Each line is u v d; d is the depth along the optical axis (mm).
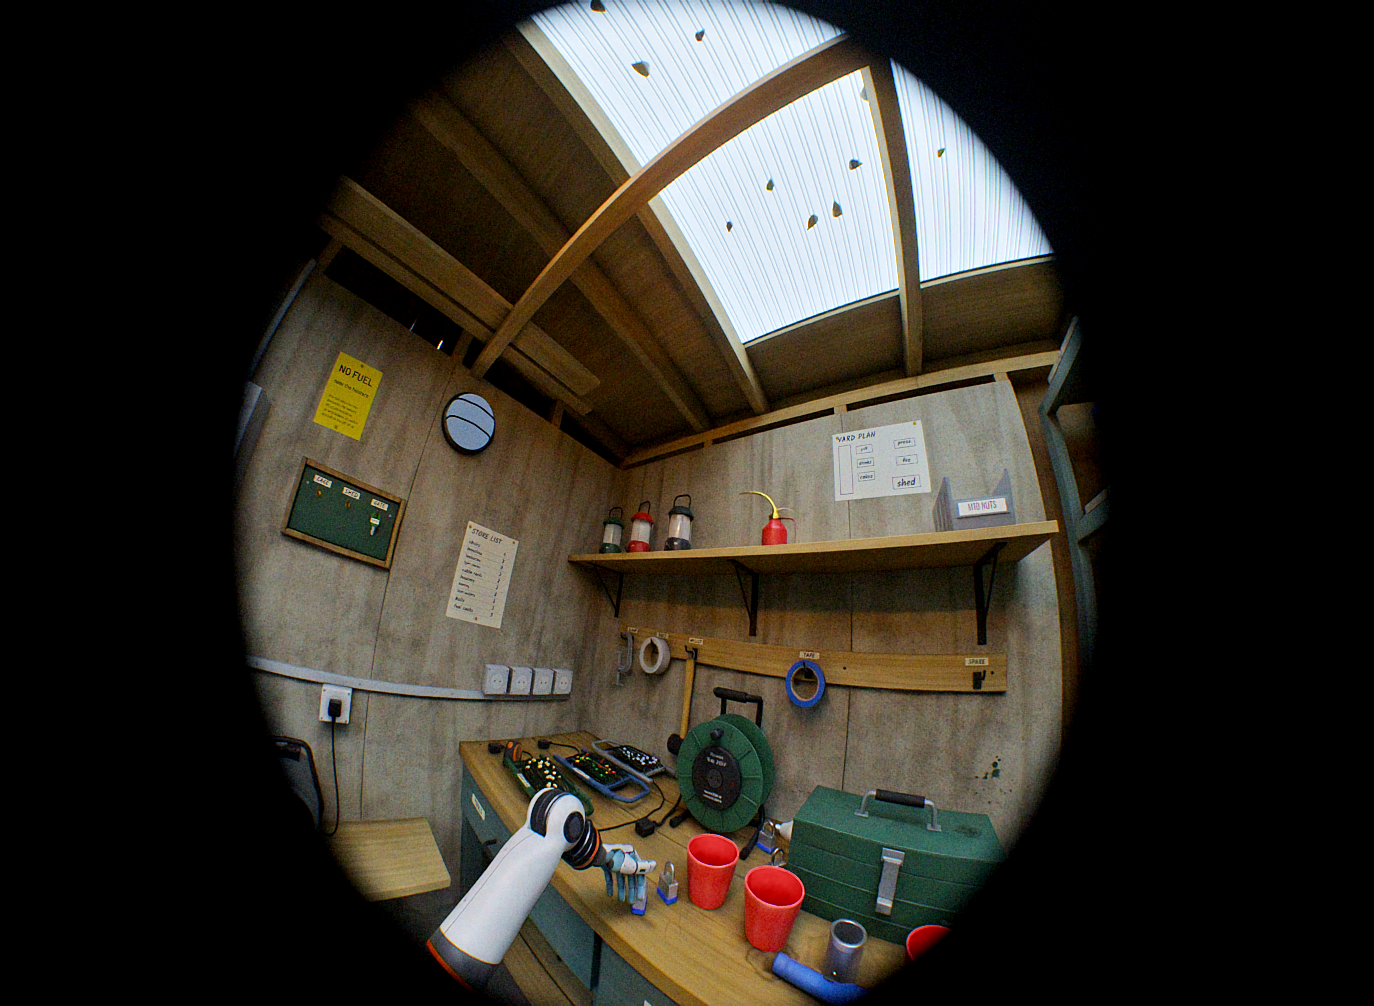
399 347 787
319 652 563
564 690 1189
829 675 775
